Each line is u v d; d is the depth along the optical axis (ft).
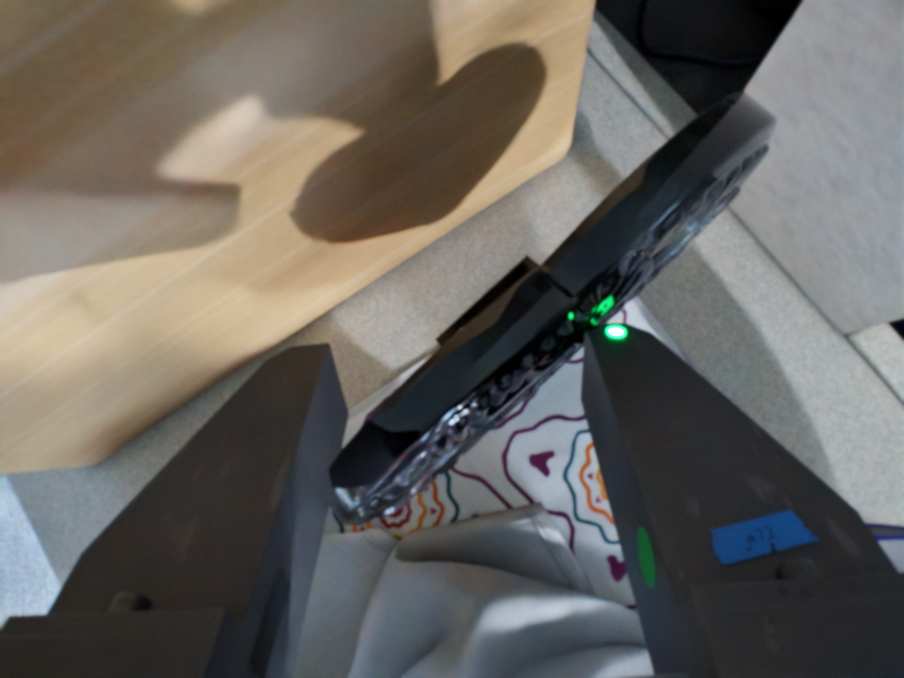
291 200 0.595
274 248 0.662
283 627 0.312
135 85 0.369
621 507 0.358
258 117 0.462
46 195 0.404
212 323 0.737
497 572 0.761
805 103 0.629
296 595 0.336
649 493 0.306
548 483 0.845
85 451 0.862
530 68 0.637
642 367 0.395
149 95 0.383
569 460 0.847
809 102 0.623
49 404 0.671
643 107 0.940
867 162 0.604
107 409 0.778
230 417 0.389
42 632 0.245
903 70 0.501
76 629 0.245
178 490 0.337
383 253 0.862
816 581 0.235
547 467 0.849
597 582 0.812
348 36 0.440
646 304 0.878
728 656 0.214
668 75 1.359
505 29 0.546
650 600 0.301
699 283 0.874
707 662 0.219
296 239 0.673
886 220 0.631
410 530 0.856
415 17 0.464
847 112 0.586
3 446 0.695
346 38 0.441
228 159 0.485
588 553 0.821
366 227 0.751
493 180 0.858
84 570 0.295
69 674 0.228
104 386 0.714
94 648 0.237
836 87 0.578
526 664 0.749
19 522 4.110
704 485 0.307
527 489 0.847
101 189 0.430
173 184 0.472
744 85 1.332
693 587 0.238
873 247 0.676
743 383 0.840
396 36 0.471
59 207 0.421
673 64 1.362
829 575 0.258
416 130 0.615
